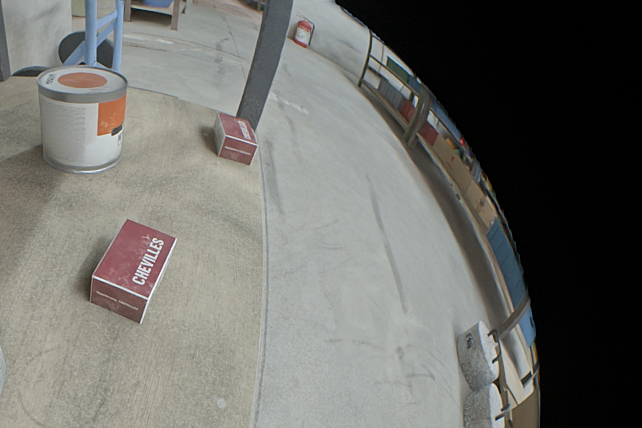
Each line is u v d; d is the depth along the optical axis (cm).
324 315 58.9
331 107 97.3
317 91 103.9
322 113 92.2
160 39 111.8
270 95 92.3
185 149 43.9
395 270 63.4
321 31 127.1
